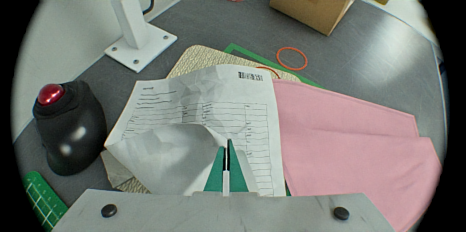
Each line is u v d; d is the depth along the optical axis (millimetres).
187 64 308
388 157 248
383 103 308
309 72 328
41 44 236
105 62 304
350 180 236
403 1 665
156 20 368
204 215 71
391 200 224
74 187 205
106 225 63
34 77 248
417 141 258
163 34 339
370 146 254
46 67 261
